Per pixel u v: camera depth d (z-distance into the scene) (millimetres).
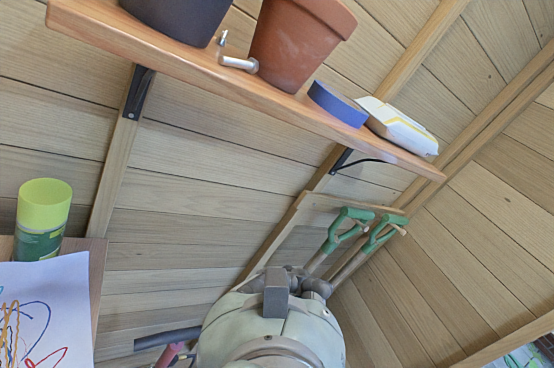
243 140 586
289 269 281
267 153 638
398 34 559
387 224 1085
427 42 559
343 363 150
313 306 171
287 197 776
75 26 184
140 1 235
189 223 691
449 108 793
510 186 823
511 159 833
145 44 206
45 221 363
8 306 369
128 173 532
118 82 422
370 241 933
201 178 611
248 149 608
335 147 706
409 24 553
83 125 444
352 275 1211
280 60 316
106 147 482
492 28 649
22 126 412
